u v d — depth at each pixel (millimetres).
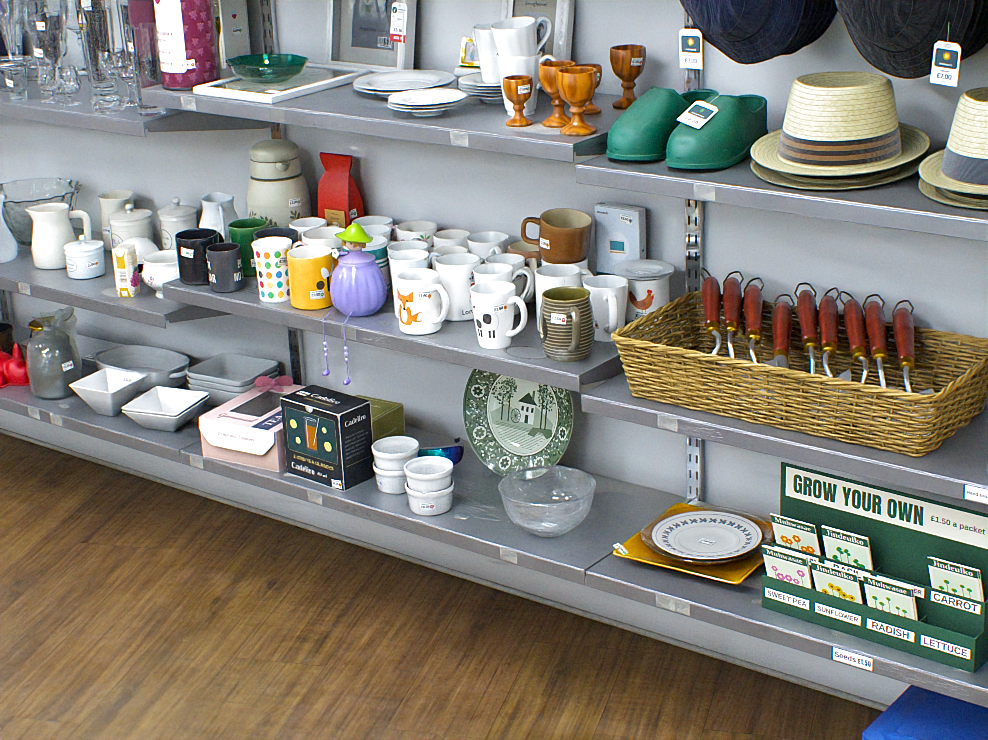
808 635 2810
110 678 3422
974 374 2677
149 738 3213
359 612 3633
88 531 4057
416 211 3545
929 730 2821
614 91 3170
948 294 2887
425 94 3101
